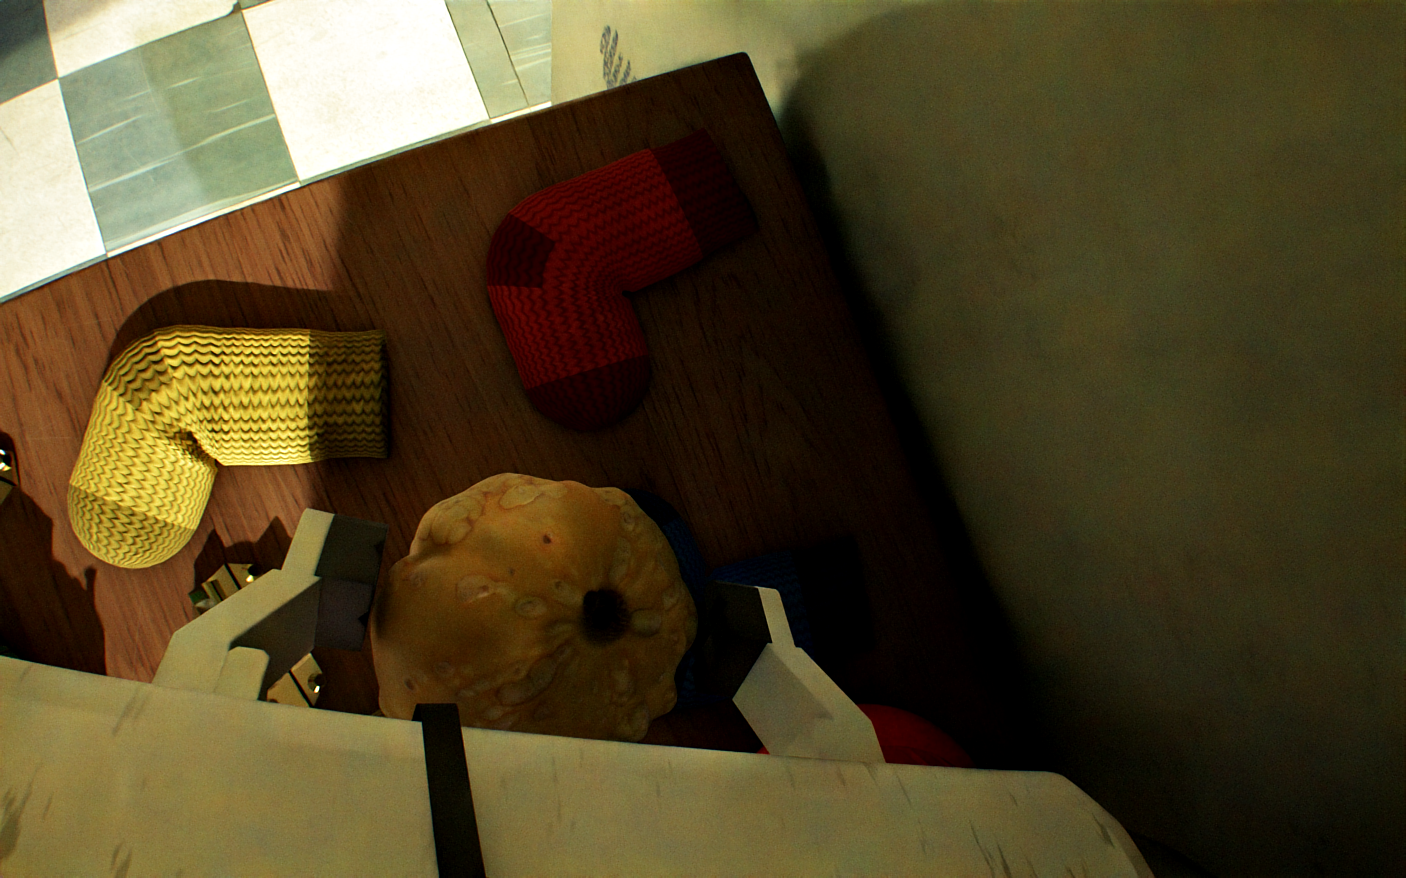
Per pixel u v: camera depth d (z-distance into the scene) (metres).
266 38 1.120
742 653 0.153
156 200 1.074
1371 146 0.152
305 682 0.317
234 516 0.317
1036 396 0.303
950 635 0.387
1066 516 0.314
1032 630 0.375
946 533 0.423
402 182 0.340
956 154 0.290
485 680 0.129
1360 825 0.219
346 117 1.143
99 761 0.079
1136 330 0.241
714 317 0.369
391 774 0.093
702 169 0.359
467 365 0.342
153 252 0.315
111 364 0.301
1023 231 0.273
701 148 0.361
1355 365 0.176
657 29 0.536
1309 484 0.200
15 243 1.023
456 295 0.343
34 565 0.297
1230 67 0.176
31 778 0.074
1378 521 0.184
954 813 0.123
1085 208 0.241
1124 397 0.257
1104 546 0.298
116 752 0.081
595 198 0.347
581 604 0.135
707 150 0.362
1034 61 0.235
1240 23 0.169
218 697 0.093
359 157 1.144
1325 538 0.201
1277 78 0.166
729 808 0.109
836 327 0.382
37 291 0.302
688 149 0.359
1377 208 0.156
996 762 0.389
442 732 0.100
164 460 0.299
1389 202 0.153
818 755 0.133
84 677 0.087
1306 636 0.219
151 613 0.307
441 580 0.132
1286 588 0.220
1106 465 0.279
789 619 0.355
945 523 0.419
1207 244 0.204
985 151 0.274
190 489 0.303
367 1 1.157
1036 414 0.307
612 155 0.362
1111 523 0.289
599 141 0.361
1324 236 0.171
